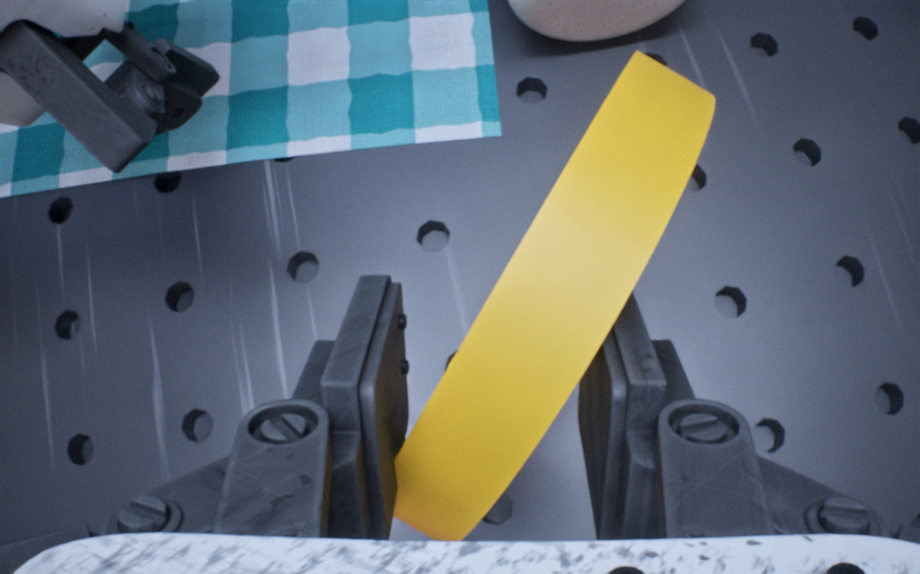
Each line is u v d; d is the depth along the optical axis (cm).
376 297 12.9
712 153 30.3
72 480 28.3
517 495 27.4
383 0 32.9
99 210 31.3
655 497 10.0
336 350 11.3
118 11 19.0
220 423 28.6
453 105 31.4
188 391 29.0
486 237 29.9
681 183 11.9
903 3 31.8
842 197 29.5
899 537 8.6
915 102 30.5
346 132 31.4
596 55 31.7
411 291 29.5
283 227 30.5
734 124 30.6
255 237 30.5
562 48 31.9
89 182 31.6
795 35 31.6
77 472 28.4
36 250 31.0
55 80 17.1
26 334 30.0
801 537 6.9
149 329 29.8
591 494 12.7
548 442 27.8
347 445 10.5
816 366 27.9
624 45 31.8
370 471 11.2
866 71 30.9
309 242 30.3
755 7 32.0
